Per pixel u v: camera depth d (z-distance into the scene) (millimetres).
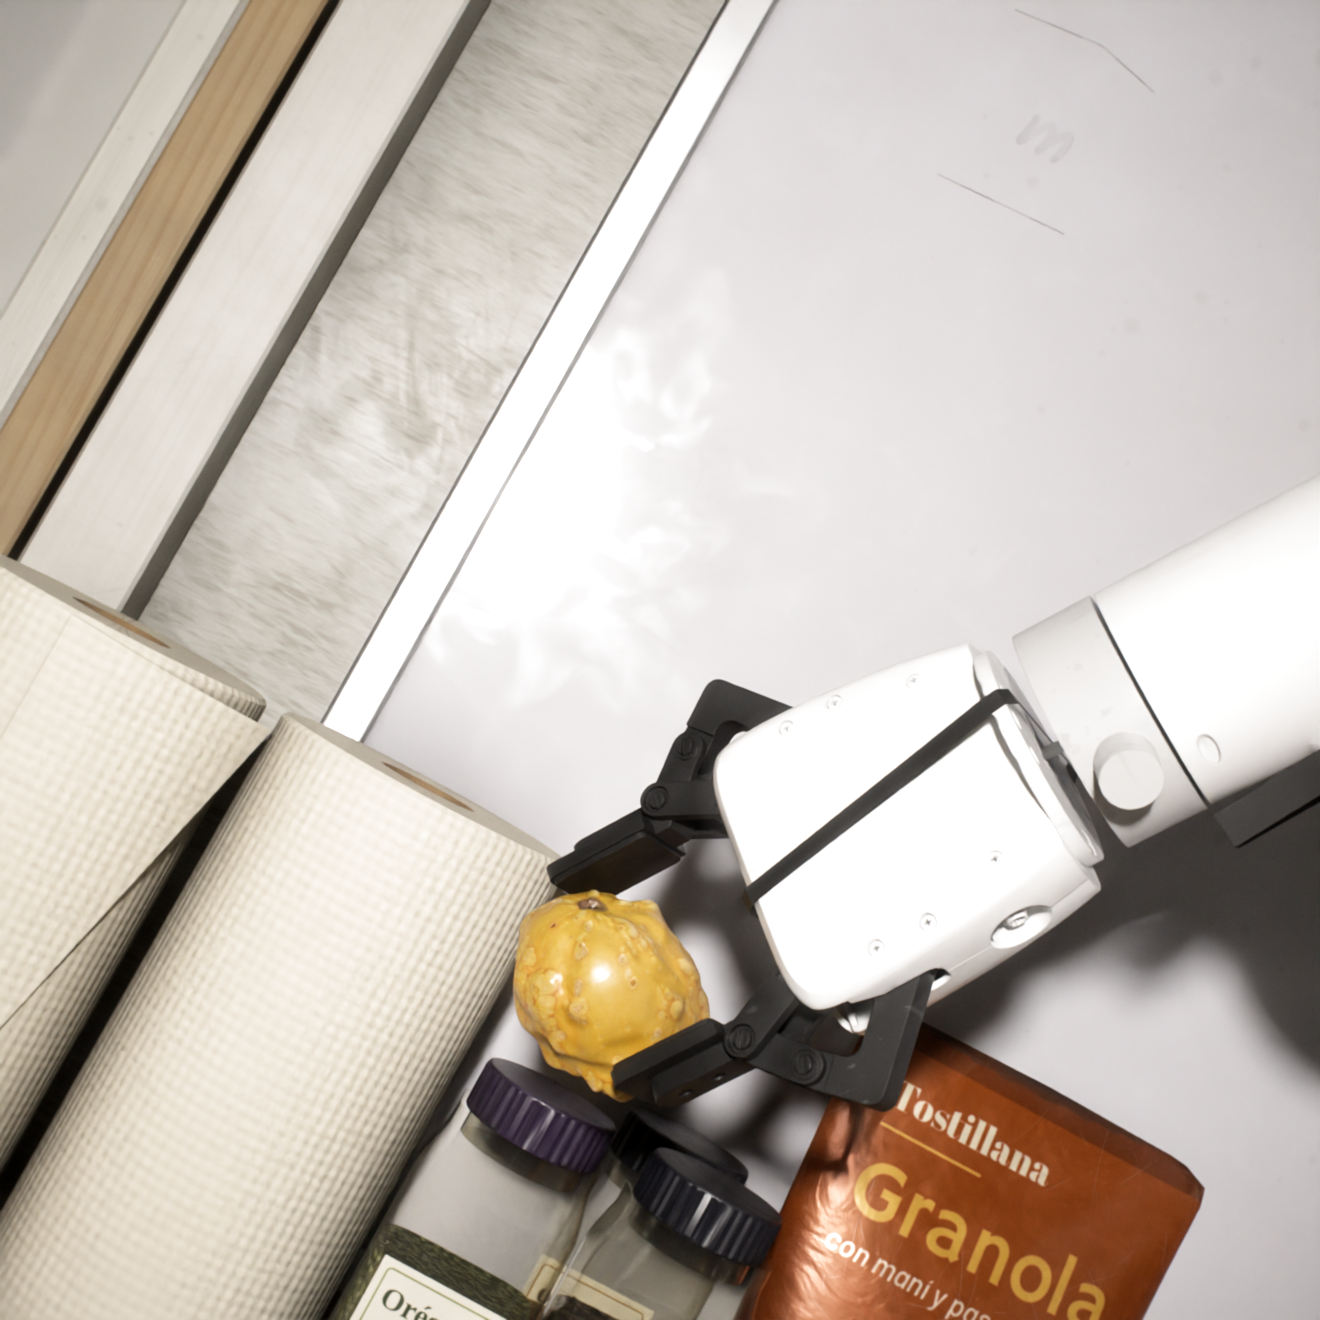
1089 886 601
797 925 612
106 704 734
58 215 946
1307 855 926
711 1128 898
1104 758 567
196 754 758
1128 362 925
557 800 897
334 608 954
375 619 956
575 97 972
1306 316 934
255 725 771
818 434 912
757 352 911
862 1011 644
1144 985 917
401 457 959
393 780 747
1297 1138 921
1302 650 564
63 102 972
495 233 966
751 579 907
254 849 758
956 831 597
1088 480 922
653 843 664
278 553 953
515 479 900
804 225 914
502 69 969
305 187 909
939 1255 832
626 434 904
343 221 912
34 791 729
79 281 923
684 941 900
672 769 670
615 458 904
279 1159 739
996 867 590
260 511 953
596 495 902
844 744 626
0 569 744
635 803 900
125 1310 730
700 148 911
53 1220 745
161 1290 731
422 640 894
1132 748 563
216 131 903
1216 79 933
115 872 751
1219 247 931
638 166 905
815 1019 629
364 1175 764
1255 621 567
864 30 920
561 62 972
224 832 777
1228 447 928
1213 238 931
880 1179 836
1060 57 927
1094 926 916
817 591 910
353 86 912
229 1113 735
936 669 624
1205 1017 919
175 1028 747
